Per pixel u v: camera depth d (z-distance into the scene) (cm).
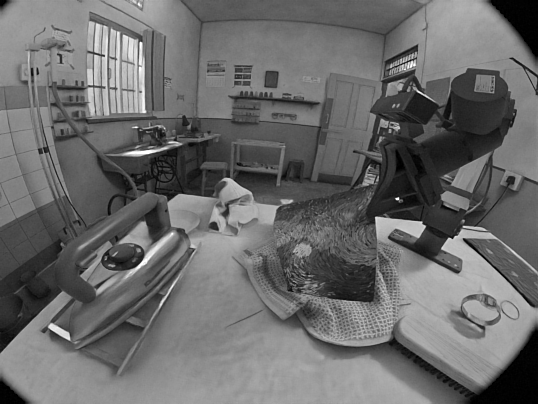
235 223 43.4
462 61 93.7
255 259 30.9
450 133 16.5
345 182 324.2
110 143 153.4
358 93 254.5
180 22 193.6
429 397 9.9
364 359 17.0
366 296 21.4
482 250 35.5
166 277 26.7
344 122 278.9
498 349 11.7
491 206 82.1
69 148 113.6
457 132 16.1
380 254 29.8
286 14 208.2
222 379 15.3
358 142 290.2
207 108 313.5
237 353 18.5
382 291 23.1
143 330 18.5
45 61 73.9
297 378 15.5
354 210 27.0
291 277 25.2
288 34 237.9
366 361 16.7
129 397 11.4
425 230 36.9
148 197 27.6
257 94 280.1
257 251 37.4
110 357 14.5
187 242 32.8
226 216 49.7
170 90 226.2
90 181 138.9
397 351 17.2
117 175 170.1
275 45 249.6
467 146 15.6
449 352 12.6
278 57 258.3
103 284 18.8
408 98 13.4
